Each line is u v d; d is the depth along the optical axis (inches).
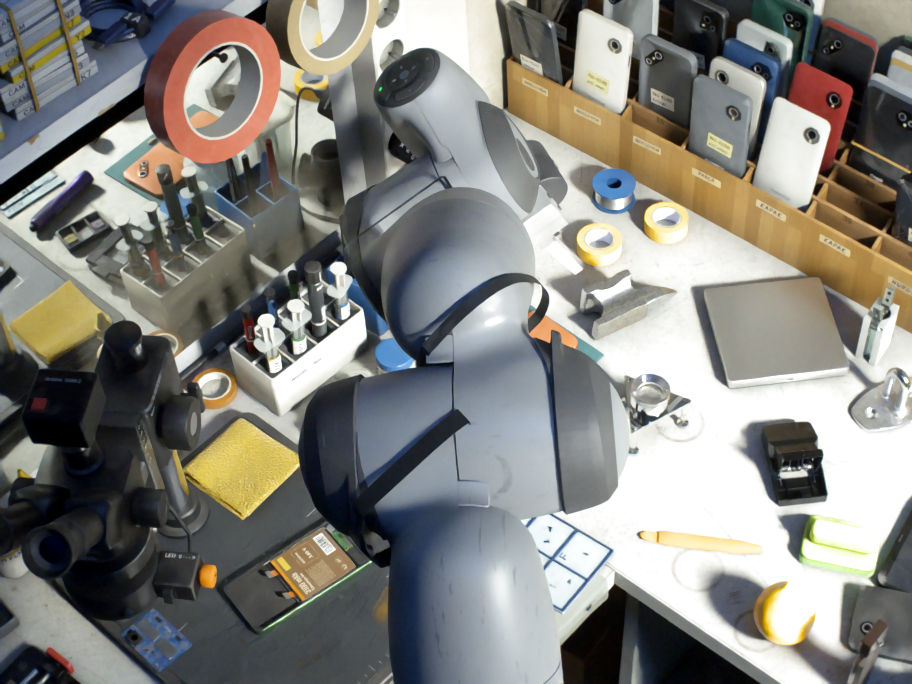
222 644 58.78
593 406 38.64
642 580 60.43
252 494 63.16
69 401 48.12
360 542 39.16
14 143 42.37
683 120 71.82
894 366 66.81
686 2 70.53
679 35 72.24
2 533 45.63
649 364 67.68
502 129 52.71
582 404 38.62
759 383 66.28
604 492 39.23
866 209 67.74
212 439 65.43
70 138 44.78
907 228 65.43
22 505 48.05
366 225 52.30
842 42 67.35
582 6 73.16
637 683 68.91
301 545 61.31
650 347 68.32
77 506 48.45
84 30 42.98
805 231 68.91
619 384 67.03
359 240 51.01
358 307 67.42
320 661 58.10
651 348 68.28
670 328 68.98
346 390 39.83
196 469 63.78
